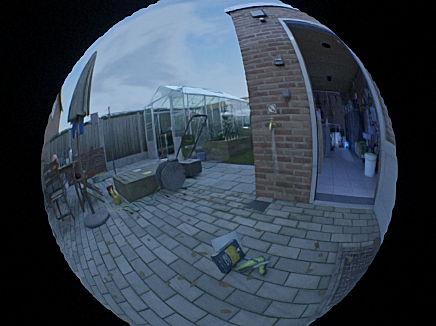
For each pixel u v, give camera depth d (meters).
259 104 1.454
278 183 1.556
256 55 1.270
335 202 1.240
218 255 0.768
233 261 0.802
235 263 0.803
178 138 4.187
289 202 1.479
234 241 0.871
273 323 0.317
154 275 0.719
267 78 1.308
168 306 0.487
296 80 1.134
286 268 0.701
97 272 0.552
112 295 0.401
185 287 0.650
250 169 2.807
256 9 0.888
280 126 1.389
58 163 1.893
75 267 0.377
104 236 1.042
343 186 1.523
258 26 1.066
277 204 1.483
